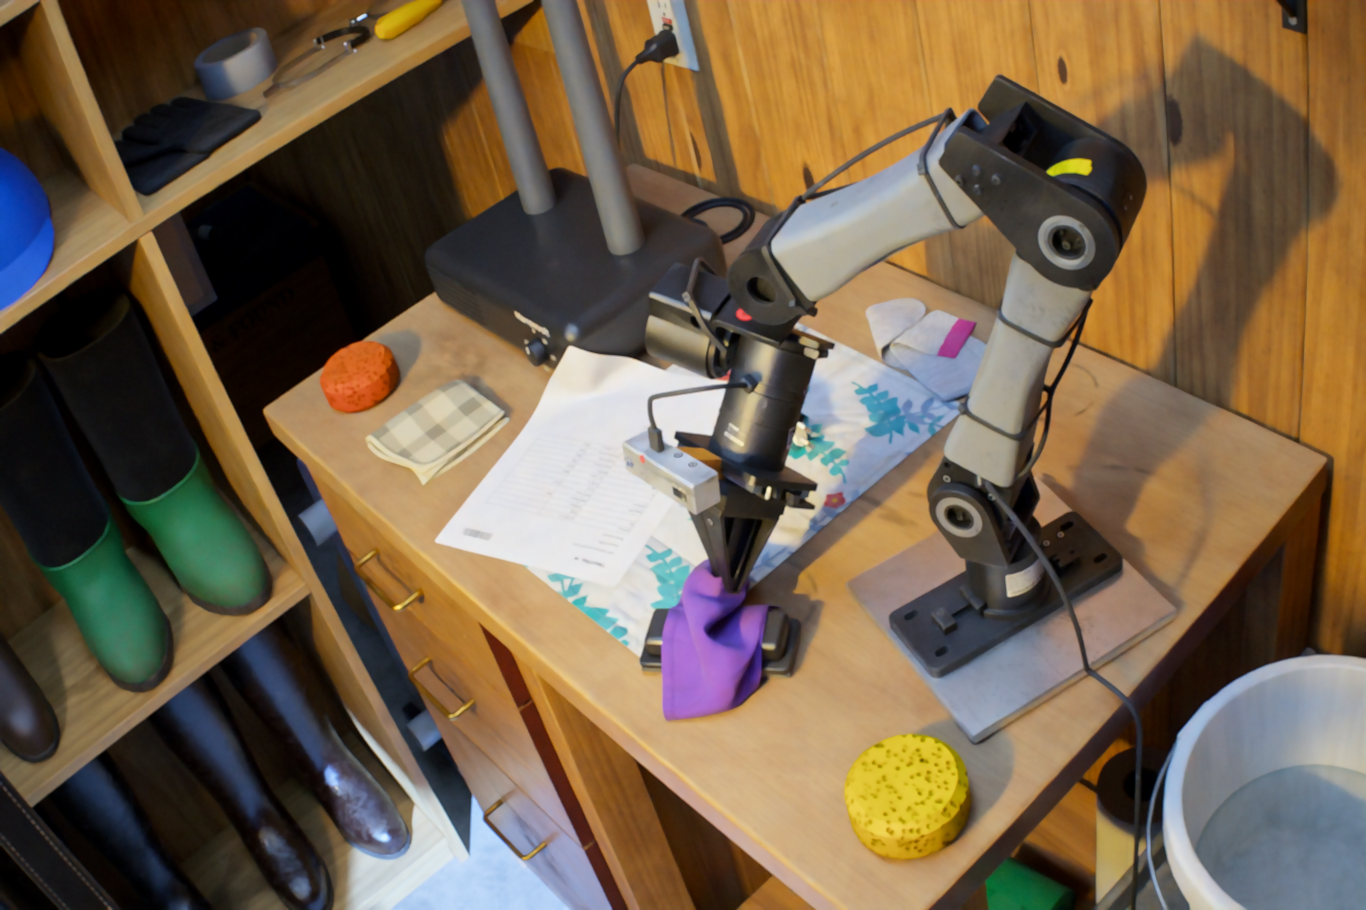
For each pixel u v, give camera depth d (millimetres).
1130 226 836
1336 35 932
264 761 2254
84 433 1711
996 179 825
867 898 953
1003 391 947
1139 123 1148
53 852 510
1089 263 830
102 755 1863
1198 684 1511
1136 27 1089
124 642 1686
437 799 2095
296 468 3100
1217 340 1215
